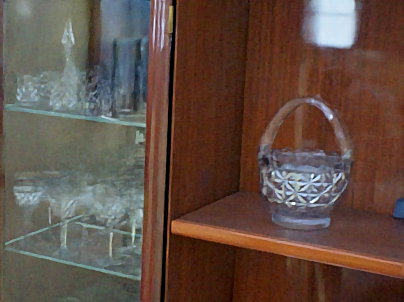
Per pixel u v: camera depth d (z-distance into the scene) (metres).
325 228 1.739
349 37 1.845
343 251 1.595
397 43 1.796
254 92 1.972
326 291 1.952
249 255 2.037
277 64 1.935
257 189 2.002
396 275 1.545
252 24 1.952
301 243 1.636
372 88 1.835
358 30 1.833
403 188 1.832
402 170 1.828
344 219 1.806
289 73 1.924
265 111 1.965
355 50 1.842
